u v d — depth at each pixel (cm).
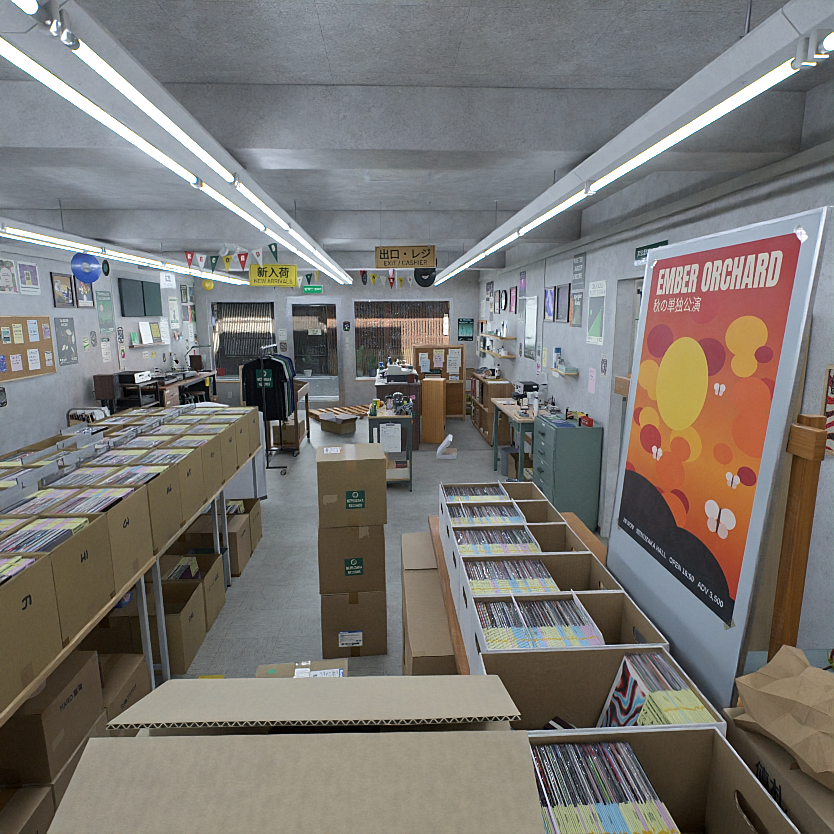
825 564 216.8
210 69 199.5
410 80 210.0
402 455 704.2
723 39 179.9
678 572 122.0
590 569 146.2
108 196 410.3
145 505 235.4
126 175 349.3
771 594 242.4
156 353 825.3
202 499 305.7
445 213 474.4
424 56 190.5
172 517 263.0
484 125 218.6
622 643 126.0
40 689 178.3
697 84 142.6
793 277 92.2
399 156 227.3
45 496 224.6
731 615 103.3
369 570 282.9
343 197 419.1
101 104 139.8
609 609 125.5
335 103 214.4
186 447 303.5
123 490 231.6
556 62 195.7
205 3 157.3
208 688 53.2
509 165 242.2
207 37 176.5
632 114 220.7
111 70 123.5
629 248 387.1
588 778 76.5
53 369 568.7
